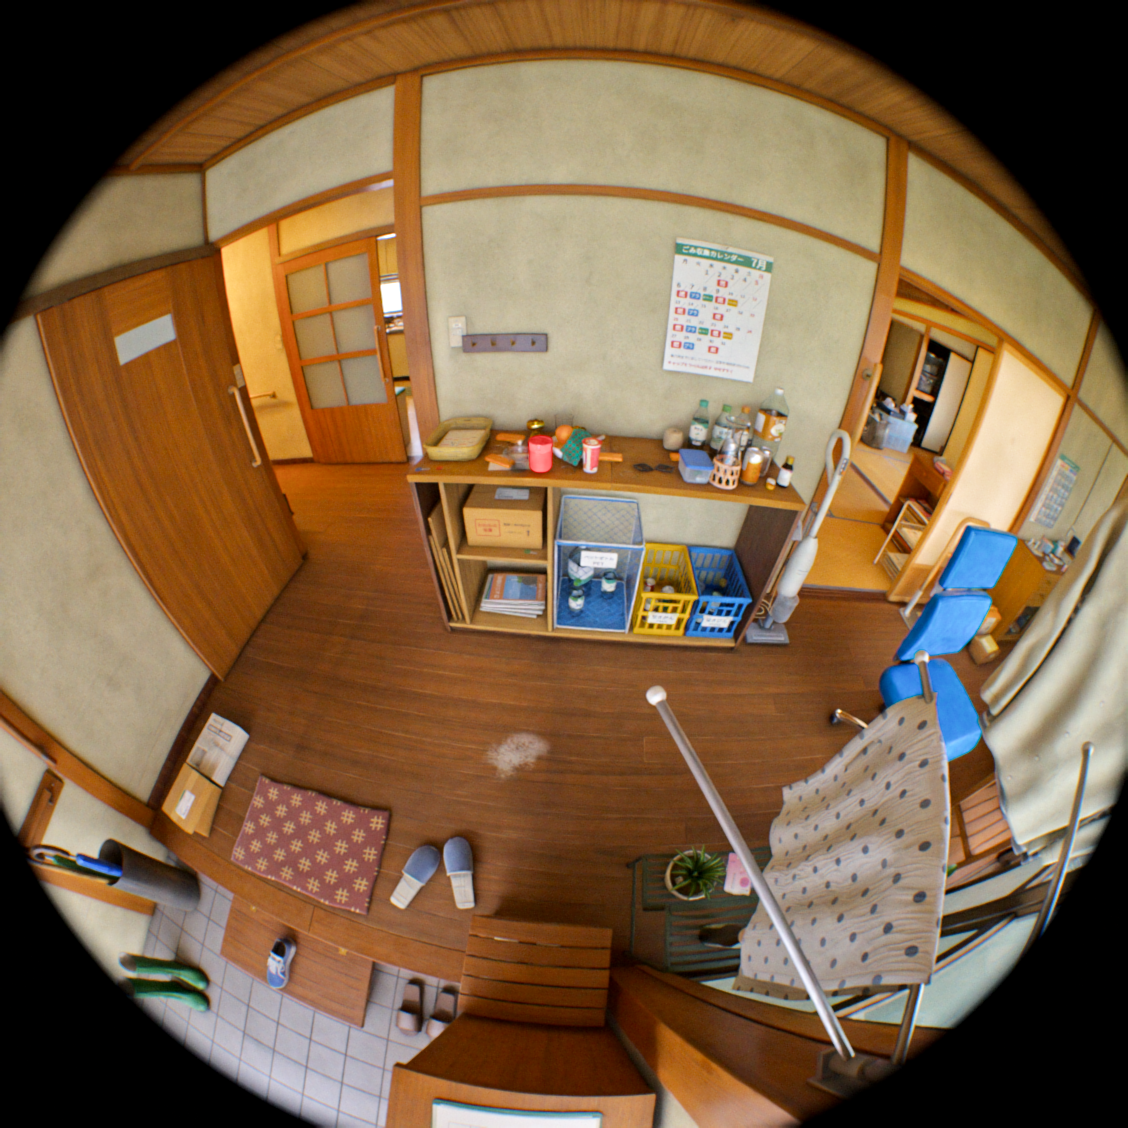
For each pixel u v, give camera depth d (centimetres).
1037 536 155.9
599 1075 28.8
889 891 17.5
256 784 128.6
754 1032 21.9
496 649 193.2
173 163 49.7
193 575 144.5
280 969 73.1
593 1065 32.9
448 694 173.1
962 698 104.0
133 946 49.4
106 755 82.6
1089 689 23.7
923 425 499.6
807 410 148.2
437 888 110.1
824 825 34.7
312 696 166.2
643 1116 17.2
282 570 217.0
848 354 127.1
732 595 194.1
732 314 126.9
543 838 127.1
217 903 93.1
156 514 118.0
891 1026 10.4
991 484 146.1
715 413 156.7
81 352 56.6
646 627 190.3
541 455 133.7
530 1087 24.0
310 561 240.4
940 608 97.3
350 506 290.7
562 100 74.4
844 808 32.3
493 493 167.2
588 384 155.0
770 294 118.7
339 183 94.7
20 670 45.4
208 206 85.1
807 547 157.3
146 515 112.0
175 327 101.8
